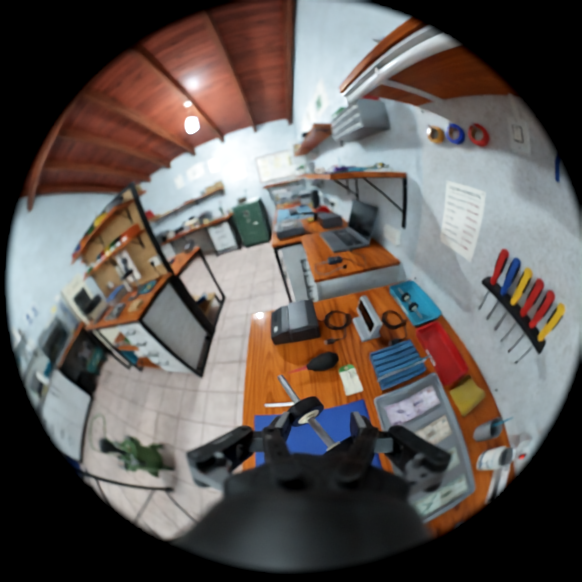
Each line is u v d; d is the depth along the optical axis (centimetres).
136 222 84.7
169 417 86.8
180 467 49.8
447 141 21.8
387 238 79.1
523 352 10.7
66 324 78.0
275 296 199.0
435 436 18.7
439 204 37.5
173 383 117.0
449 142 21.4
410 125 32.3
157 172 245.9
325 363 41.6
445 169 28.5
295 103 161.0
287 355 50.7
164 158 215.4
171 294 116.9
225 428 84.8
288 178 315.5
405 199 56.4
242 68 75.5
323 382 41.3
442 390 27.4
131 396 96.6
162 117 104.8
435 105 16.3
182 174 268.3
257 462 24.2
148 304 85.1
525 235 10.4
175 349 105.2
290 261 144.5
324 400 37.0
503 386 14.3
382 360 39.5
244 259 303.6
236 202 333.9
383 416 29.2
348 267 78.9
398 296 60.2
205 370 129.1
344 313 59.2
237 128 225.4
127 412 78.5
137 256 101.2
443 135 21.3
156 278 114.0
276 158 284.5
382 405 31.6
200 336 145.0
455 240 35.2
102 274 101.2
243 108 168.0
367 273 77.1
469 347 32.3
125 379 114.2
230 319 180.6
